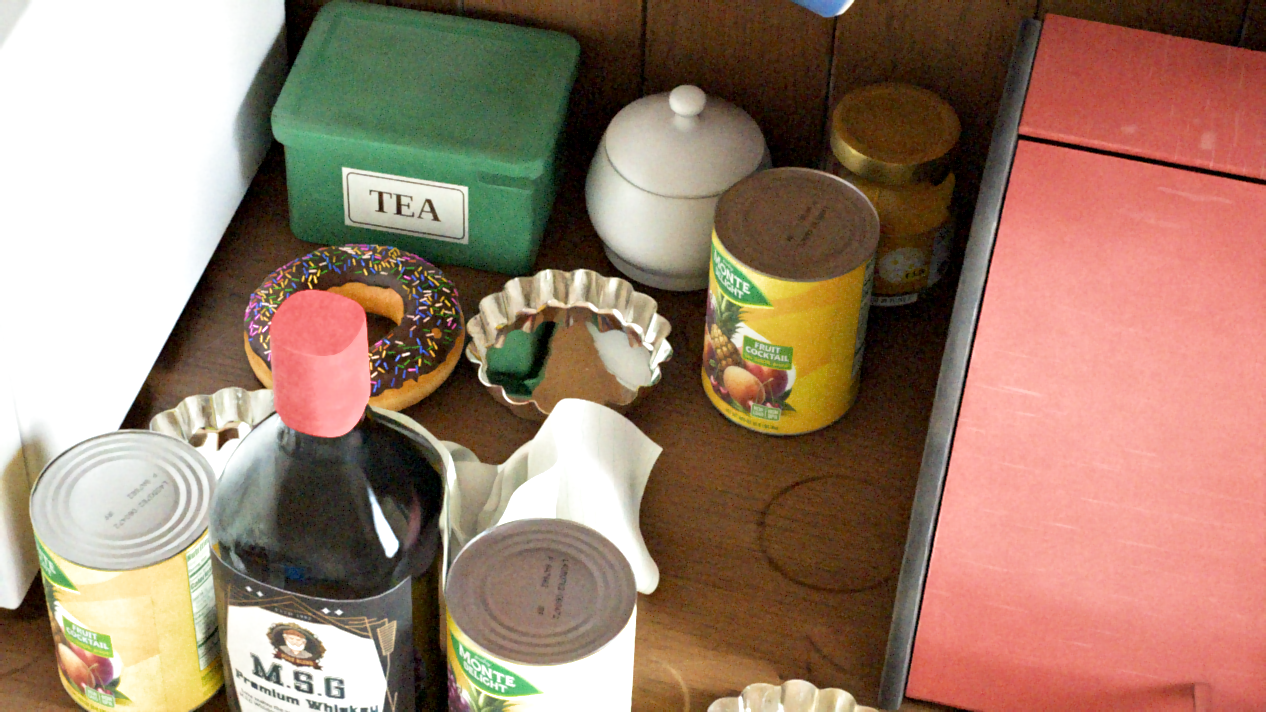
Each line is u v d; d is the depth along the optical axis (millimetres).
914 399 1296
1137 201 1132
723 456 1265
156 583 1084
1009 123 1155
